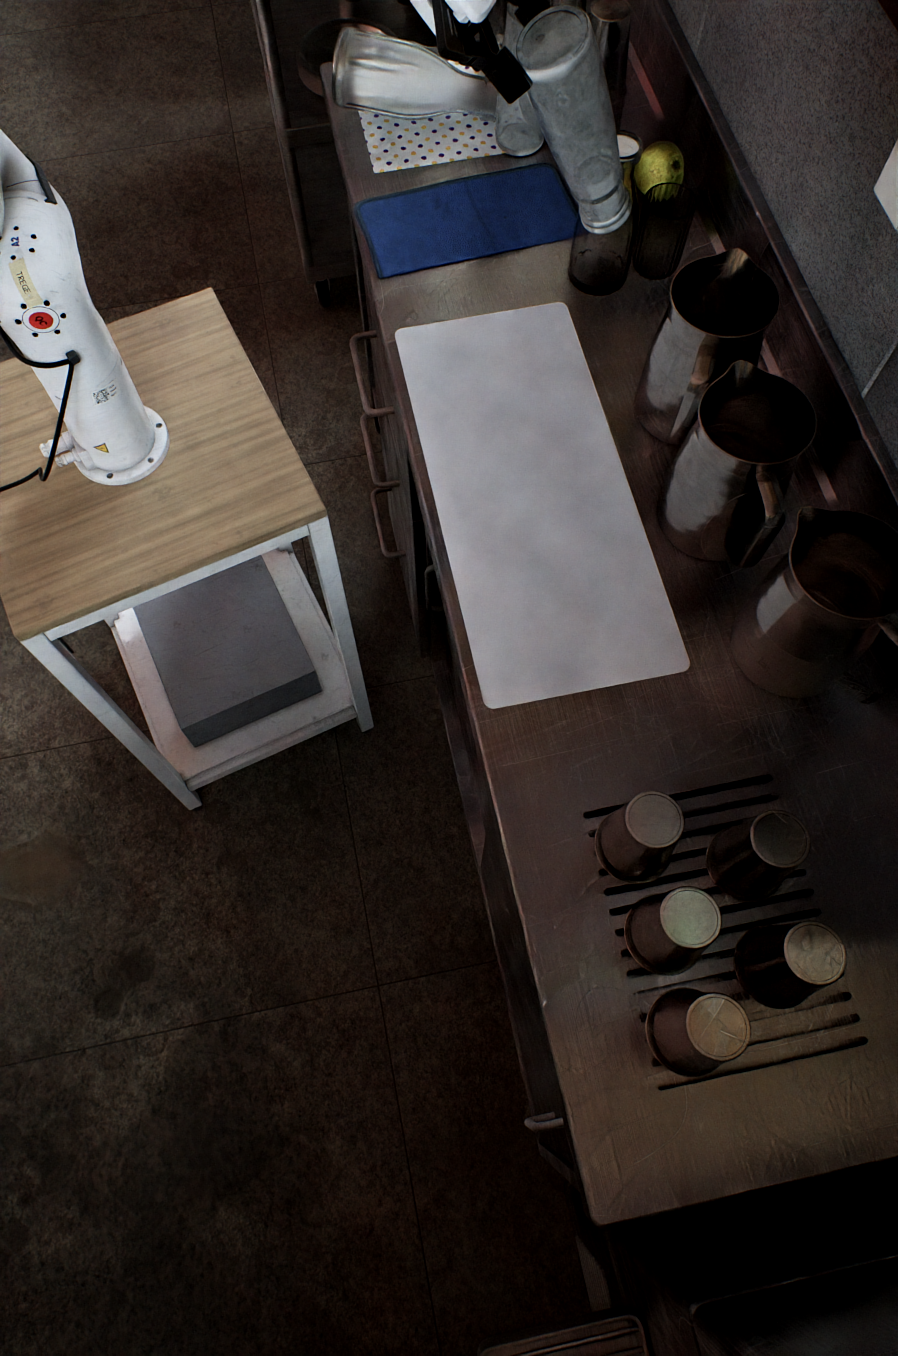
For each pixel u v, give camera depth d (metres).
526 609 1.017
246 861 1.779
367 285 1.284
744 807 0.926
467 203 1.264
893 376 0.951
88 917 1.742
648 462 1.095
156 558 1.112
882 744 0.950
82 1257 1.522
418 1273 1.505
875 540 0.868
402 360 1.160
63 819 1.818
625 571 1.034
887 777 0.936
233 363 1.231
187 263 2.407
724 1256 0.815
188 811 1.821
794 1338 0.585
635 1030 0.845
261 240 2.436
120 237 2.449
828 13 0.943
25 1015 1.674
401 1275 1.504
